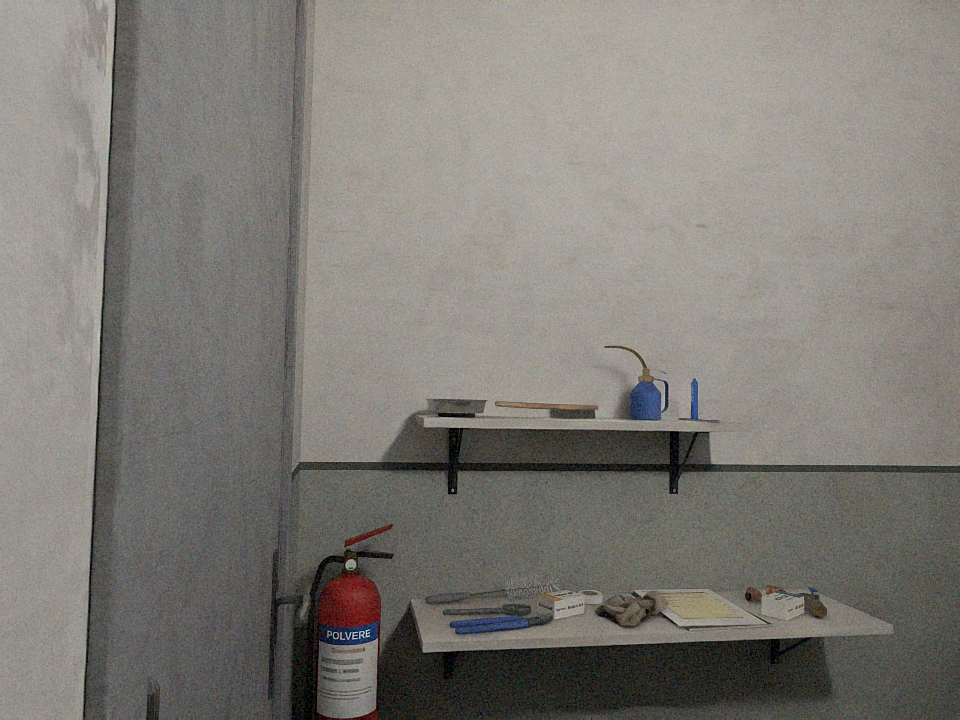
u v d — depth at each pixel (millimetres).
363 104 1830
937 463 2076
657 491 1924
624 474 1910
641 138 1957
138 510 381
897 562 2040
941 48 2134
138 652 389
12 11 253
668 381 1943
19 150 261
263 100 917
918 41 2121
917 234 2094
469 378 1849
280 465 1284
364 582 1661
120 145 355
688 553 1933
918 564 2051
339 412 1789
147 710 420
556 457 1880
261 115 903
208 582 648
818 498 2005
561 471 1881
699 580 1935
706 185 1985
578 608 1699
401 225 1834
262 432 1010
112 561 347
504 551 1846
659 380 1847
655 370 1938
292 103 1305
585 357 1905
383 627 1786
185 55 506
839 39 2076
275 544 1237
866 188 2071
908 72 2111
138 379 374
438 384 1835
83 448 333
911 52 2115
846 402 2033
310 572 1761
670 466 1929
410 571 1803
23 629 276
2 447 255
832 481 2015
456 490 1827
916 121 2109
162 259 413
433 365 1834
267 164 976
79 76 315
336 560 1672
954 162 2126
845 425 2029
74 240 315
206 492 627
